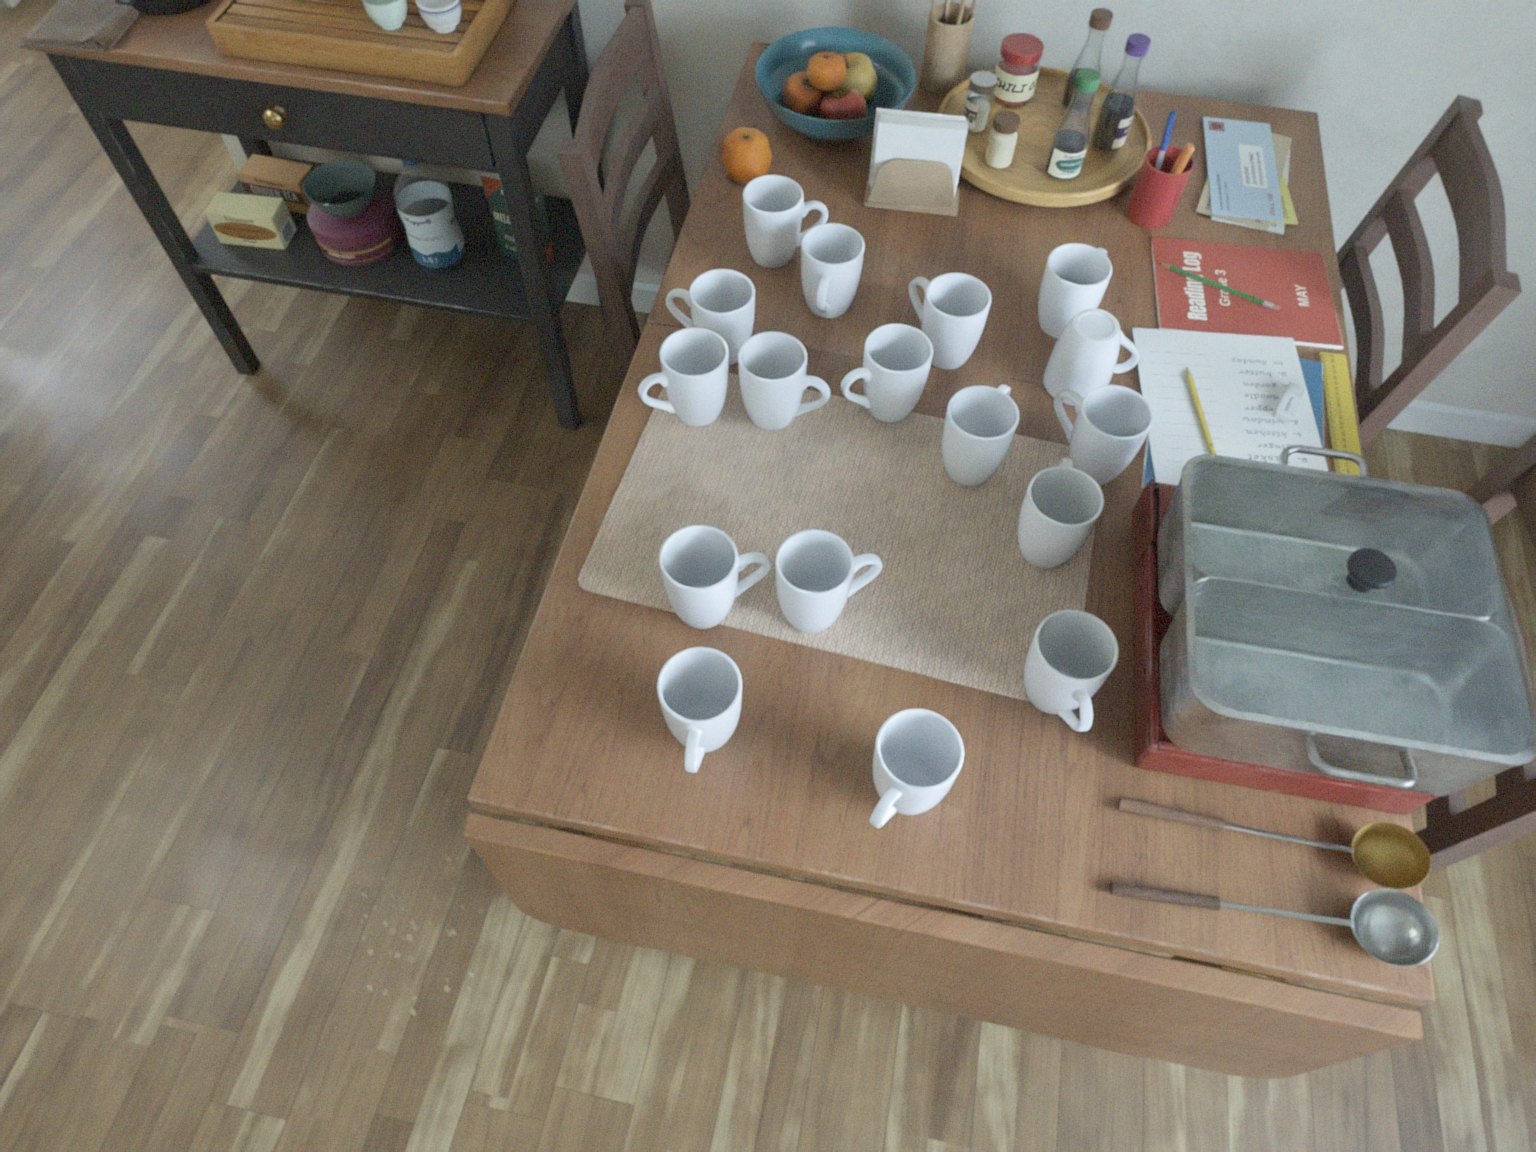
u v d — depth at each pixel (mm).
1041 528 1135
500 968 1683
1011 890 1012
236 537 2132
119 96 1769
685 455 1295
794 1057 1616
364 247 2075
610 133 2106
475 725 1912
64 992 1658
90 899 1737
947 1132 1562
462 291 2069
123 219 2657
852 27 1821
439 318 2476
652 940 1298
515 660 1985
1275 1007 985
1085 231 1533
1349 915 1002
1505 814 1077
